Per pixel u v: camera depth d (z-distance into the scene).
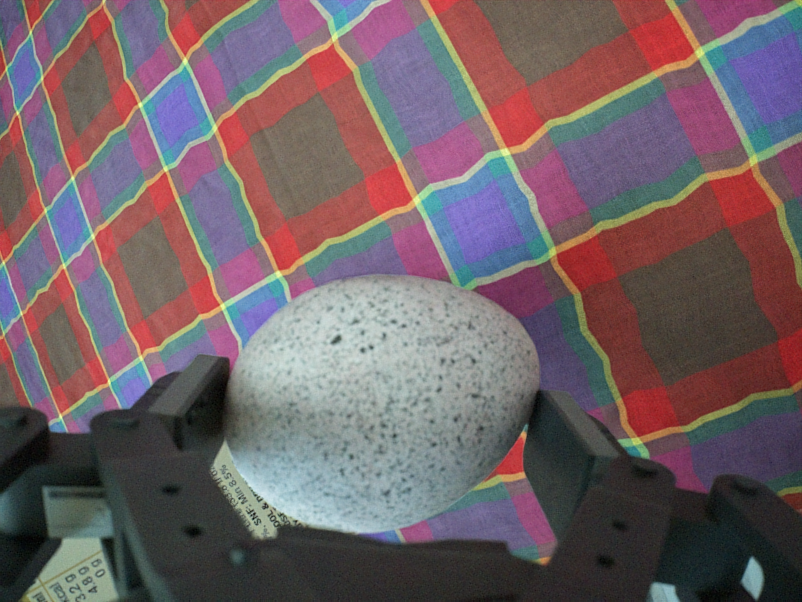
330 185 0.258
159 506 0.062
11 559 0.077
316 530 0.074
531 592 0.053
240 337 0.298
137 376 0.343
